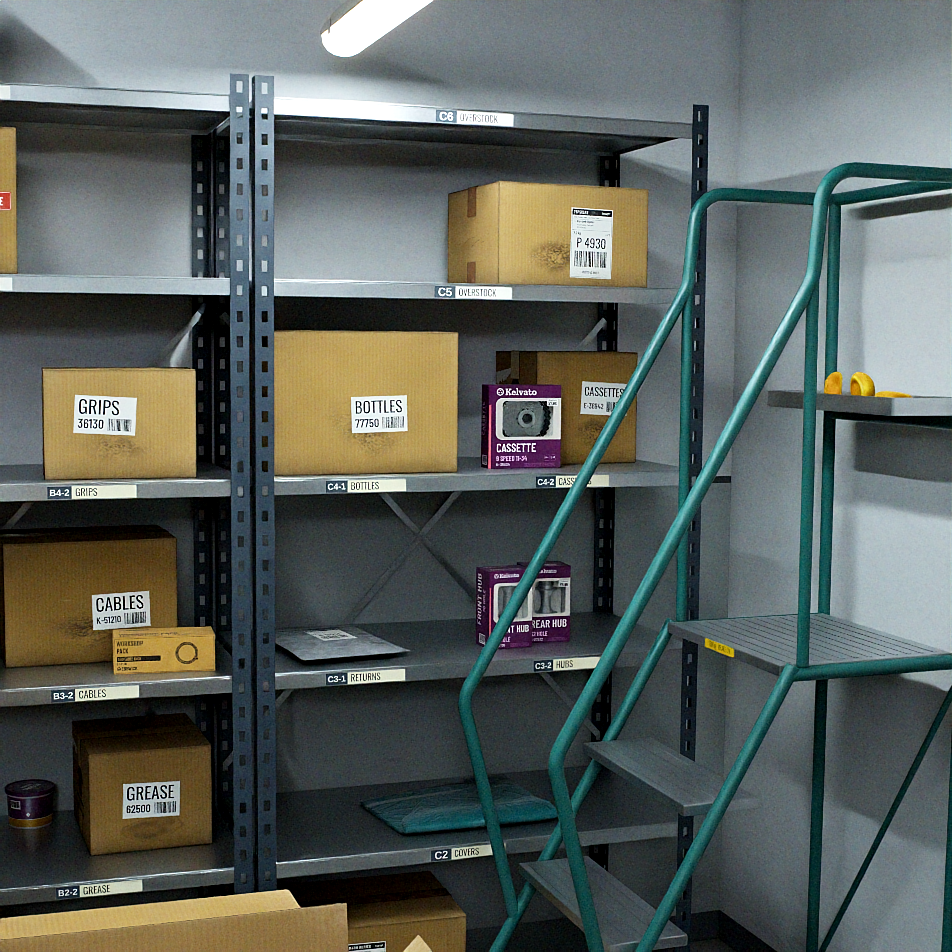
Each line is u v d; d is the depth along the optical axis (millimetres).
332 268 3578
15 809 3320
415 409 3202
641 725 3949
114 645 3061
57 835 3285
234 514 3035
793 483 3679
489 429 3343
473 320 3704
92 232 3392
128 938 1759
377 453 3184
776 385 3745
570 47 3725
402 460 3202
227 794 3589
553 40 3709
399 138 3556
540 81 3707
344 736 3687
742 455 3914
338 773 3690
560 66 3721
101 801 3152
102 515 3452
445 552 3731
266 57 3485
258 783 3099
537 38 3695
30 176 3337
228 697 3570
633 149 3652
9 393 3363
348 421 3159
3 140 2855
